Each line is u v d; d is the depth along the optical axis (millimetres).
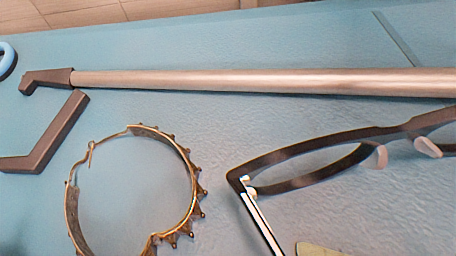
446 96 114
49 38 306
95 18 545
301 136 135
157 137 165
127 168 167
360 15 159
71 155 193
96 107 210
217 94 170
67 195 160
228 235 125
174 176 152
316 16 171
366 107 130
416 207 104
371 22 153
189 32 213
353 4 166
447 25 136
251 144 144
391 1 156
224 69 167
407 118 121
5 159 207
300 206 119
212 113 164
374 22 153
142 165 164
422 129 95
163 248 133
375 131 98
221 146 150
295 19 177
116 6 496
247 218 125
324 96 142
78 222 160
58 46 287
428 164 109
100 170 175
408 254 98
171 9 457
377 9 156
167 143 162
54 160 197
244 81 155
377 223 106
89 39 269
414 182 108
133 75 196
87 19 557
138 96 198
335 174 116
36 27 649
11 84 284
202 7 431
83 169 182
